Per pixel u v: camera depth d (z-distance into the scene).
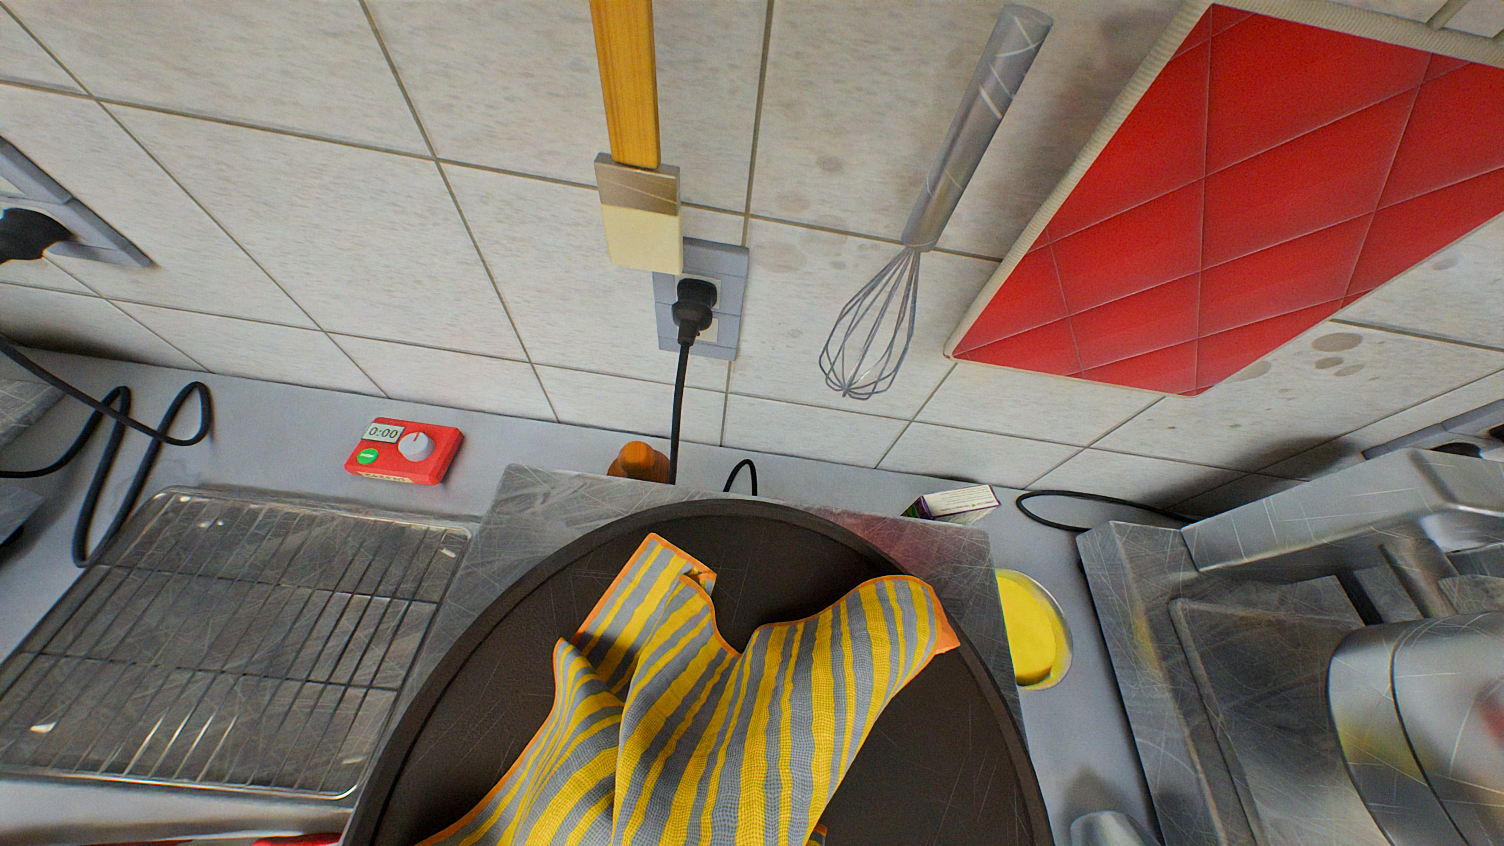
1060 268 0.228
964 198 0.274
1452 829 0.252
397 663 0.387
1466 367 0.350
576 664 0.249
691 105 0.245
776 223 0.299
